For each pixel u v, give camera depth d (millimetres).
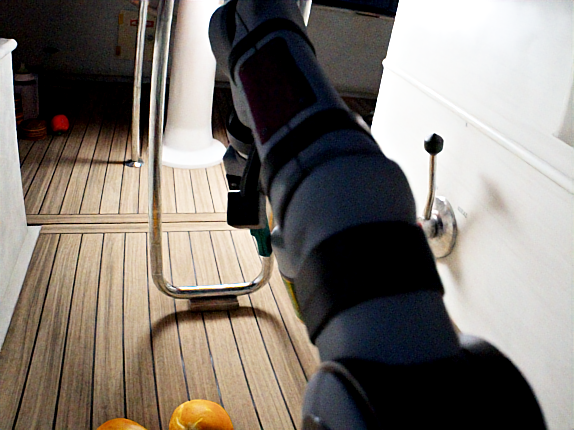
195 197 1262
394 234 170
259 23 286
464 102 933
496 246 852
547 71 752
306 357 869
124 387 668
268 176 200
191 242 1078
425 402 132
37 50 1742
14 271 796
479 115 894
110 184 1184
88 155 1282
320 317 161
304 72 240
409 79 1095
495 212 855
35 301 746
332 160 177
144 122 1606
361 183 175
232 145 362
